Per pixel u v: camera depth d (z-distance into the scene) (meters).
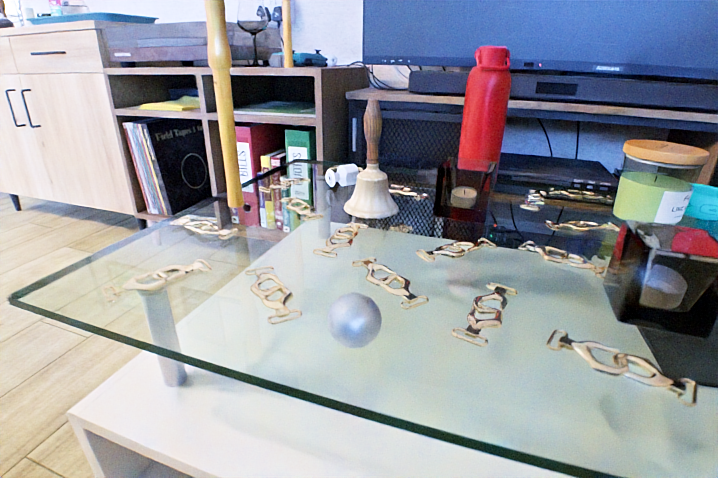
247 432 0.402
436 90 0.970
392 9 1.046
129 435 0.393
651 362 0.284
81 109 1.311
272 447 0.386
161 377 0.469
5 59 1.343
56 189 1.525
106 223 1.642
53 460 0.657
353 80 1.172
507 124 1.272
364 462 0.373
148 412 0.421
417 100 0.994
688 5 0.834
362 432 0.404
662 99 0.819
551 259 0.444
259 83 1.337
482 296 0.369
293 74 0.983
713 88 0.781
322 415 0.423
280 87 1.422
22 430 0.709
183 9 1.486
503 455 0.230
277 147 1.313
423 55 1.067
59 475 0.633
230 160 0.564
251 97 1.307
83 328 0.333
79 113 1.321
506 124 1.273
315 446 0.388
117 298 0.362
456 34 1.020
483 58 0.623
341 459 0.376
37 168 1.516
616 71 0.932
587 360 0.292
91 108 1.294
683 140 1.010
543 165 1.082
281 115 1.073
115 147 1.326
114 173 1.377
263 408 0.431
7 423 0.721
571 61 0.957
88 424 0.411
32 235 1.521
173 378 0.449
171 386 0.453
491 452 0.232
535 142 1.264
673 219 0.517
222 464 0.368
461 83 0.945
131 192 1.343
